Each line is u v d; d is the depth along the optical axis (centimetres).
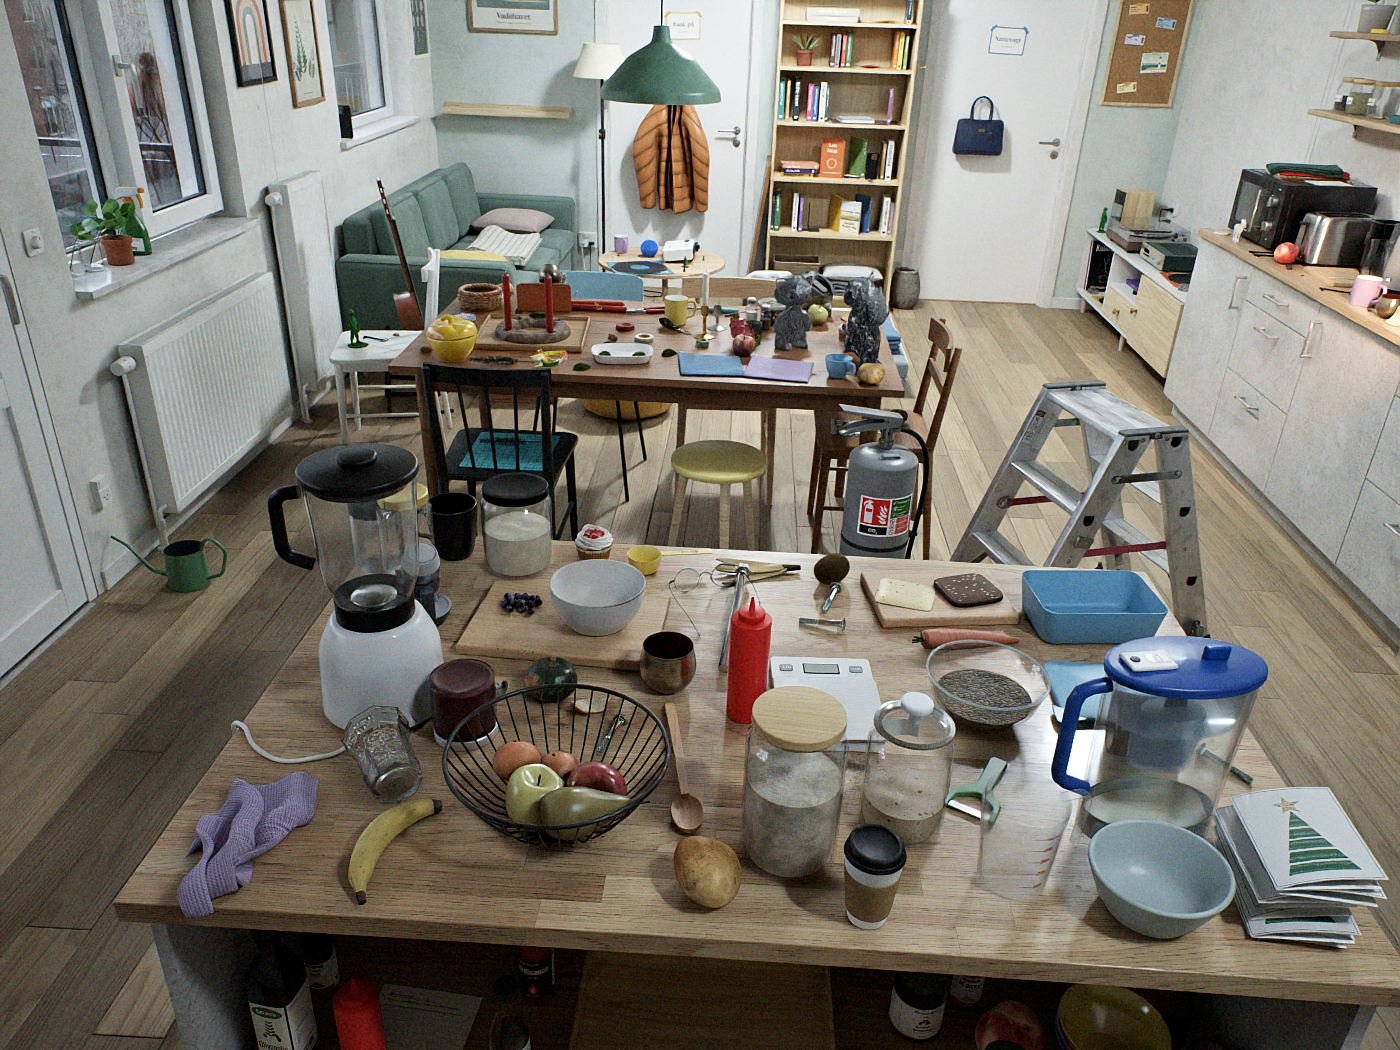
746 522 368.6
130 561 359.5
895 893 114.8
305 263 464.7
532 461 339.8
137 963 218.7
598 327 374.9
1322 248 417.6
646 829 129.4
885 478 308.2
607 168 681.7
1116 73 640.9
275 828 123.8
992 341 633.8
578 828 116.5
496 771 130.1
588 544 187.0
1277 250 424.3
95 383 337.2
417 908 117.4
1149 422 303.0
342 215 530.8
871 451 312.4
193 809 130.2
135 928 226.4
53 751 276.2
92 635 324.4
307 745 141.5
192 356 373.8
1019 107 660.1
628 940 115.7
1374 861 113.5
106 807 258.5
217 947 134.0
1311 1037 125.8
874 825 115.7
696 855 117.8
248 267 434.8
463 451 345.8
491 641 161.9
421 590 163.6
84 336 330.5
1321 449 381.8
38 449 312.7
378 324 525.4
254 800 127.0
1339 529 367.8
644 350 348.6
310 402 500.3
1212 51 610.2
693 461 344.6
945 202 687.7
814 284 392.8
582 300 406.3
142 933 225.3
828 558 183.0
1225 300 464.5
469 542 186.5
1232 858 123.6
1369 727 303.9
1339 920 116.0
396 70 621.3
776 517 412.2
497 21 645.8
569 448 350.9
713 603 177.5
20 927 225.9
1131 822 124.2
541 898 119.2
